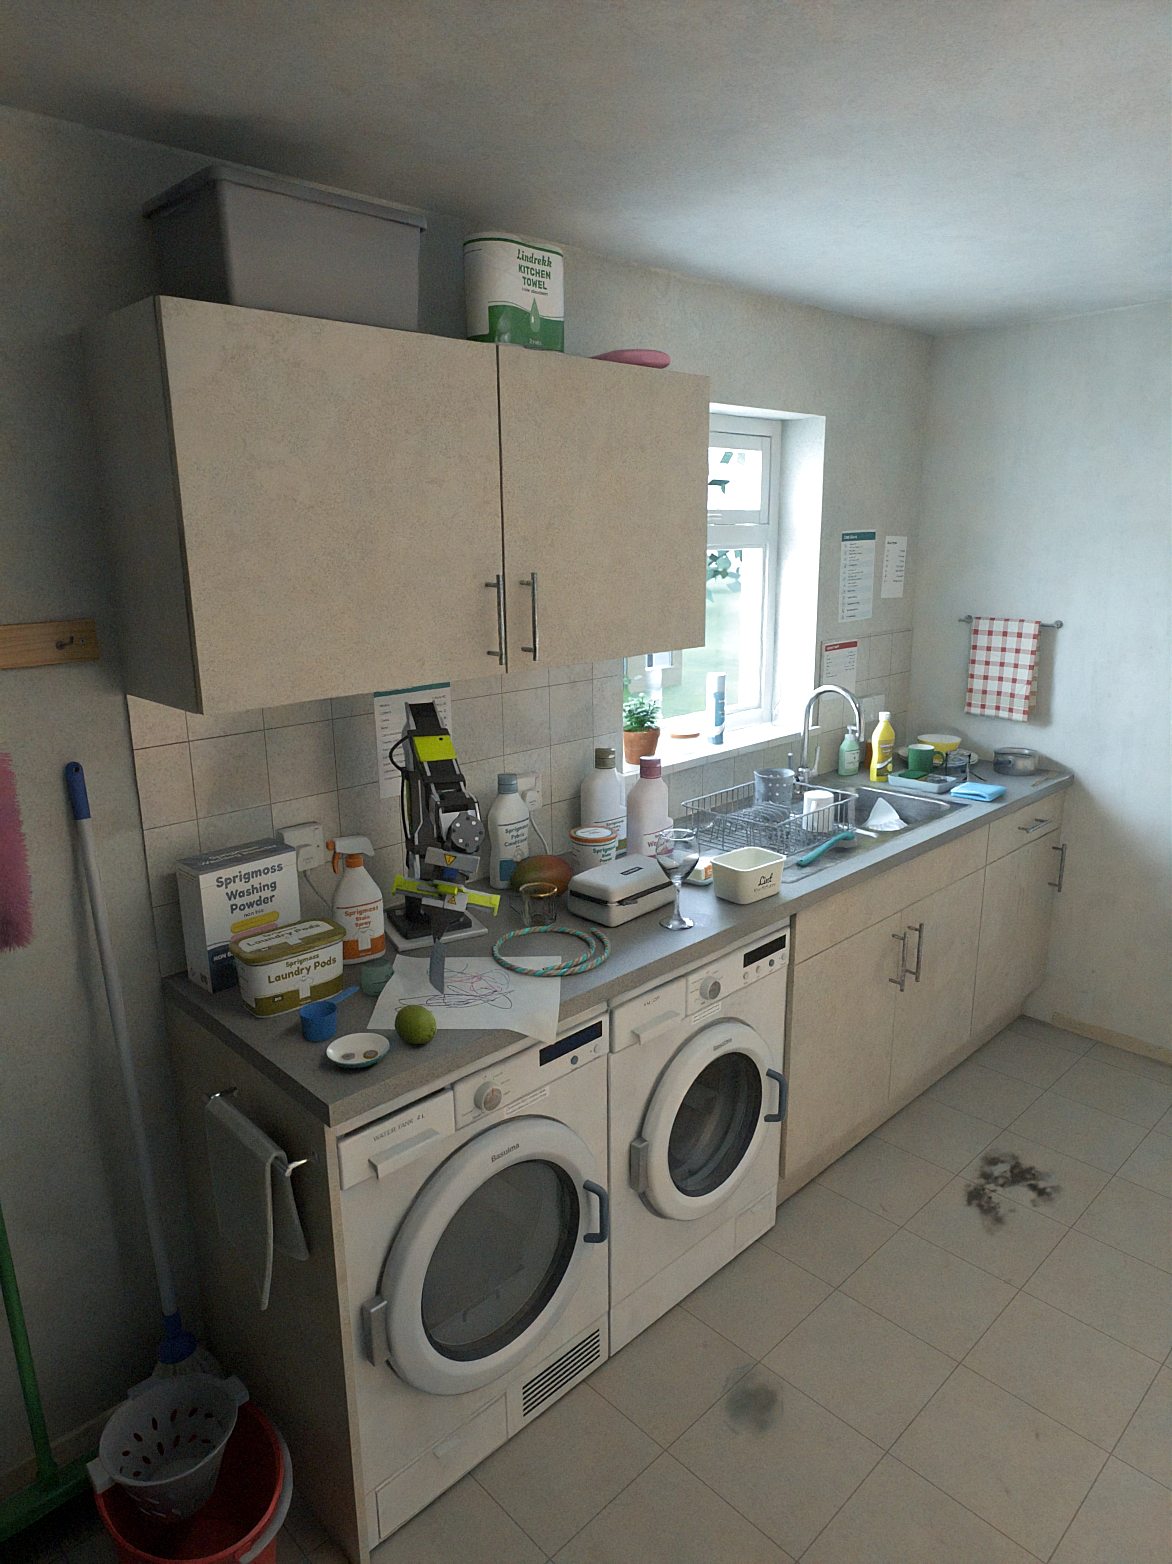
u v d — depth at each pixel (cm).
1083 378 310.6
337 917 190.7
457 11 124.4
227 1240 168.5
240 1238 162.7
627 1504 181.9
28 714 166.2
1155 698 311.9
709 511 302.0
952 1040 305.4
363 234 163.1
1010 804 300.8
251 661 158.0
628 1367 211.6
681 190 191.4
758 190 191.9
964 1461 189.5
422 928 203.6
